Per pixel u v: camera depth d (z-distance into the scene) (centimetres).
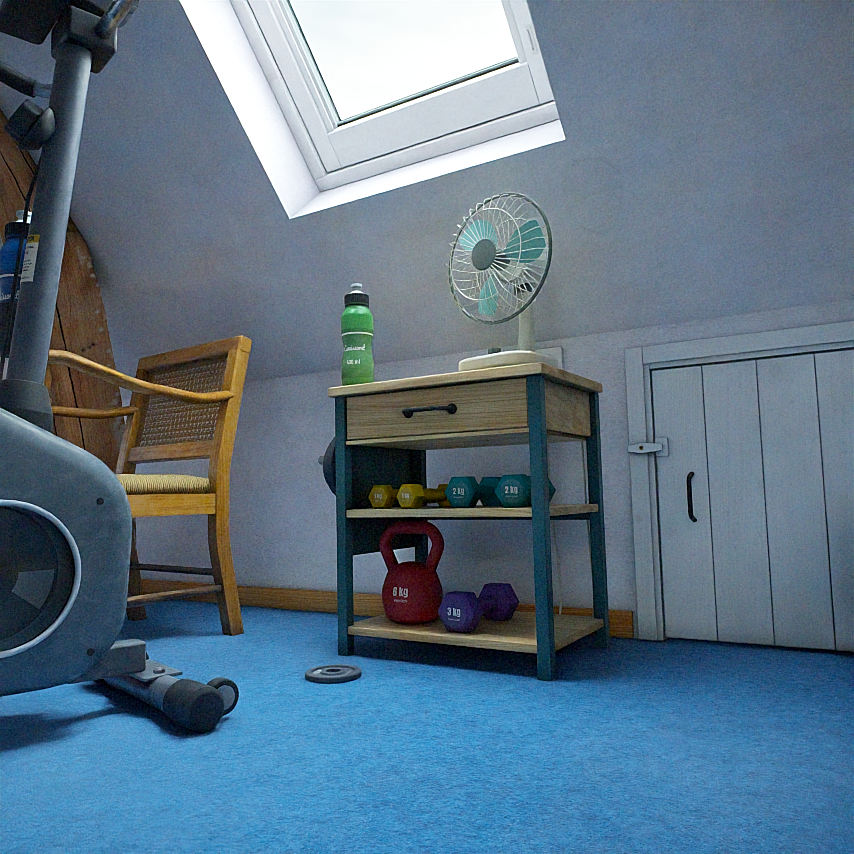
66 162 114.8
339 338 204.5
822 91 124.6
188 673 139.3
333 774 87.2
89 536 106.2
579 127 143.8
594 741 96.5
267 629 183.7
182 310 222.2
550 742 96.6
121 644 115.1
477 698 118.0
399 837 70.8
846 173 131.0
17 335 109.1
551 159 149.9
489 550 182.8
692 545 157.3
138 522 255.5
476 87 163.7
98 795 82.4
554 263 164.5
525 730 101.7
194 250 204.5
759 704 111.1
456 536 188.1
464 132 170.1
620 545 165.5
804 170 133.3
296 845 69.6
